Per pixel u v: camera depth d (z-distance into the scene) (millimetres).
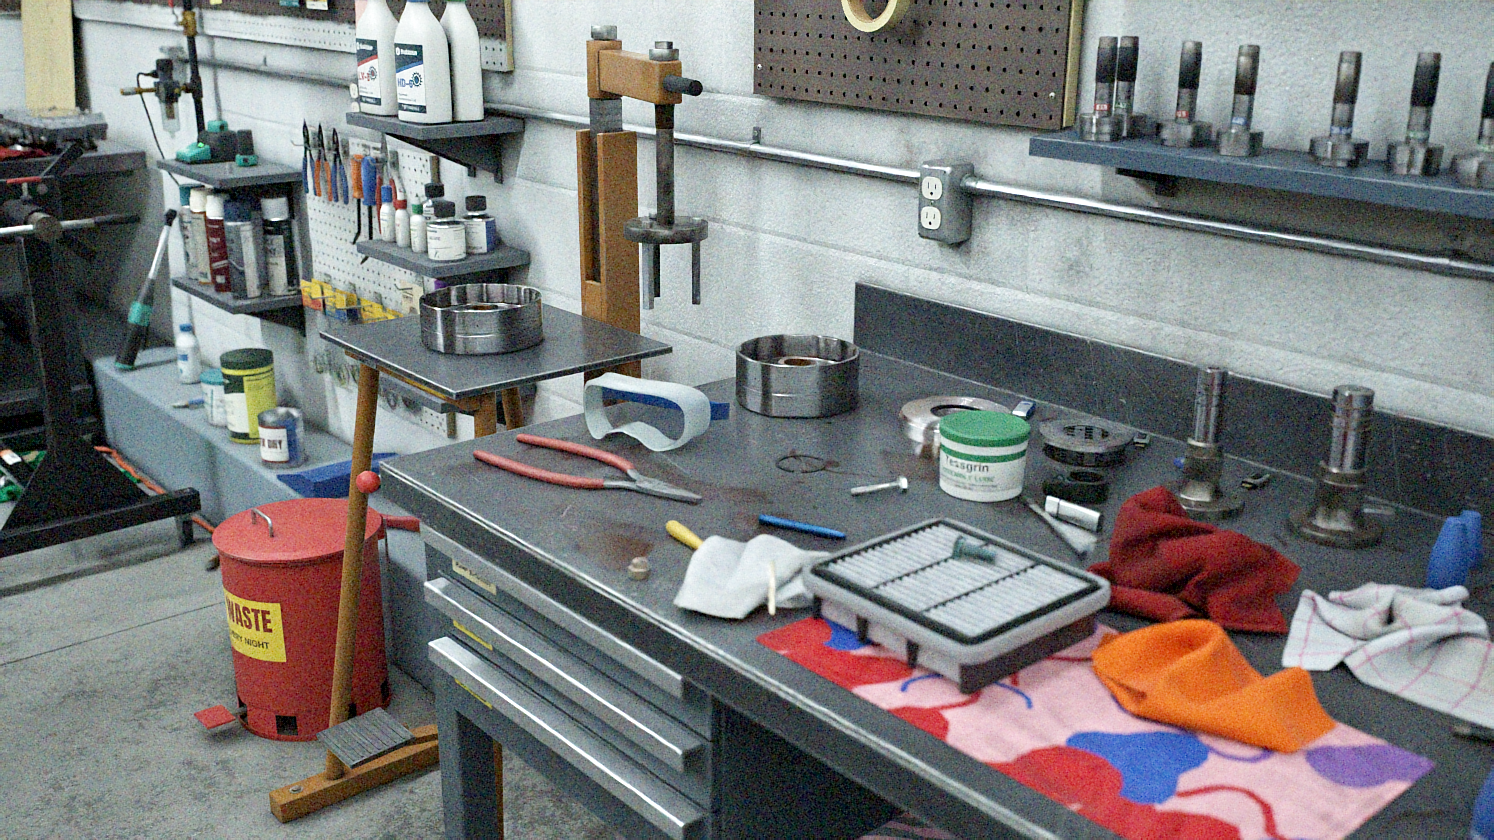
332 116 3245
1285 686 1073
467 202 2676
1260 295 1586
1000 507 1495
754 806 1337
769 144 2148
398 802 2513
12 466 3754
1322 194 1368
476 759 1717
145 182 4286
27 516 3337
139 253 4465
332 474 3181
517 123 2635
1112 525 1451
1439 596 1227
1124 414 1746
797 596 1269
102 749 2671
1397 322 1475
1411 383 1478
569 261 2626
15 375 4275
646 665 1290
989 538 1283
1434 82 1336
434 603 1600
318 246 3395
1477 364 1422
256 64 3503
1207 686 1097
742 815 1329
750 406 1792
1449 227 1416
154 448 3926
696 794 1315
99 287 4850
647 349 2145
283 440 3341
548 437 1697
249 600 2624
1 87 4829
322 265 3400
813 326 2156
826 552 1380
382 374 2848
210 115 3793
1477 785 1003
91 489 3420
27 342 4739
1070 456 1648
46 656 3017
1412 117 1352
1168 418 1699
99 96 4447
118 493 3465
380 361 2087
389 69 2631
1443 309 1436
